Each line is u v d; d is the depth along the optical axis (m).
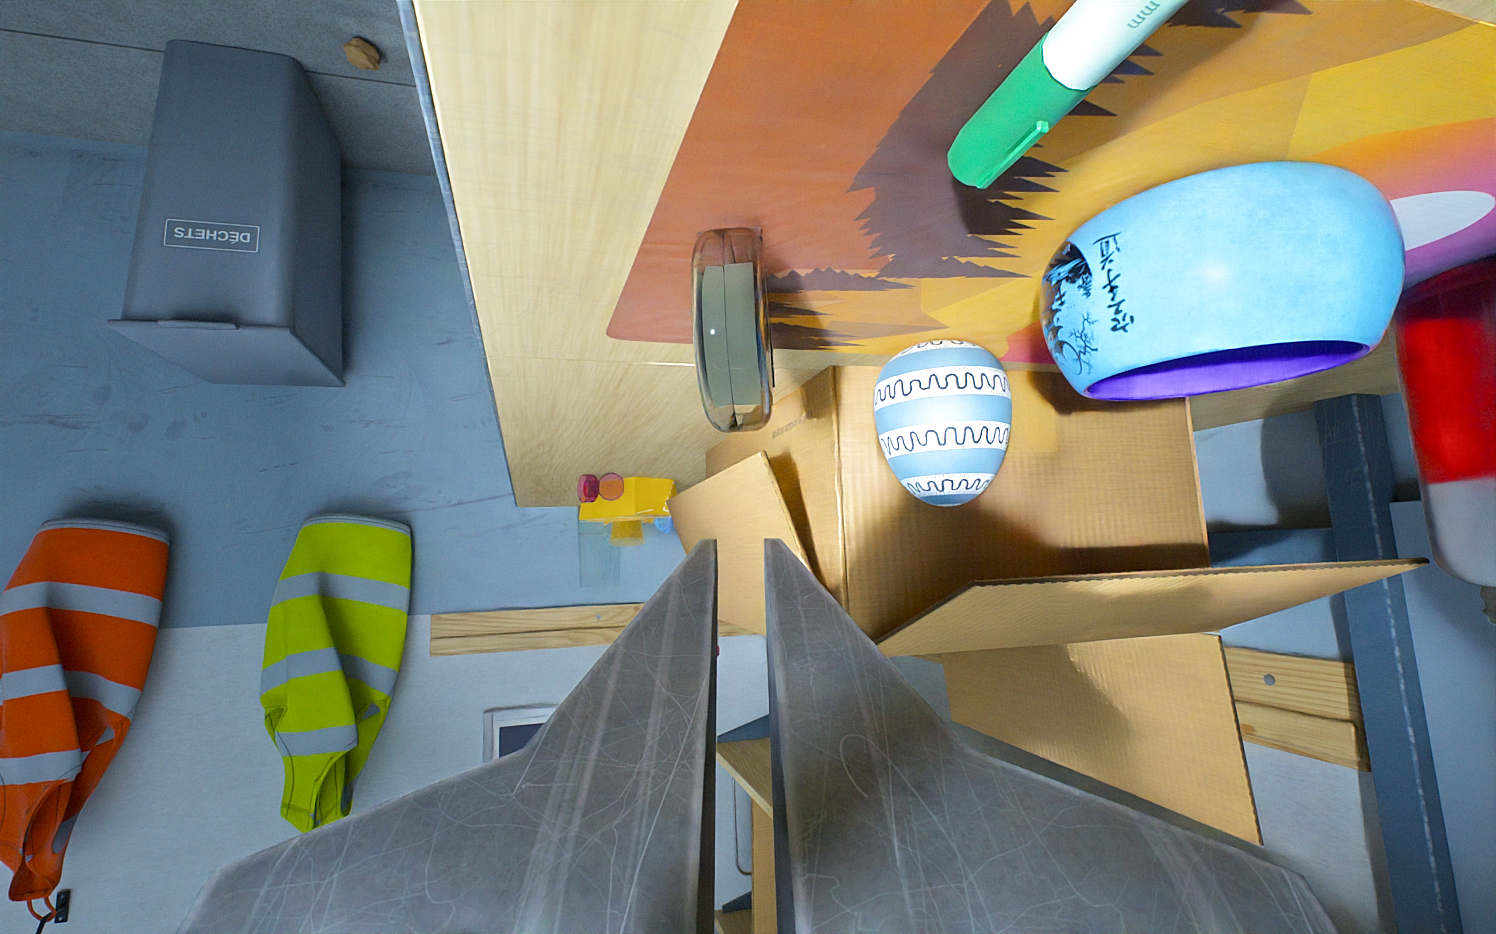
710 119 0.197
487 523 1.750
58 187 1.606
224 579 1.579
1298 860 0.715
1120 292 0.231
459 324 1.804
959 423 0.382
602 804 0.057
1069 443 0.504
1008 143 0.184
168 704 1.517
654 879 0.051
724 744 1.649
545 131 0.201
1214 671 0.515
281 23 1.307
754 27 0.163
